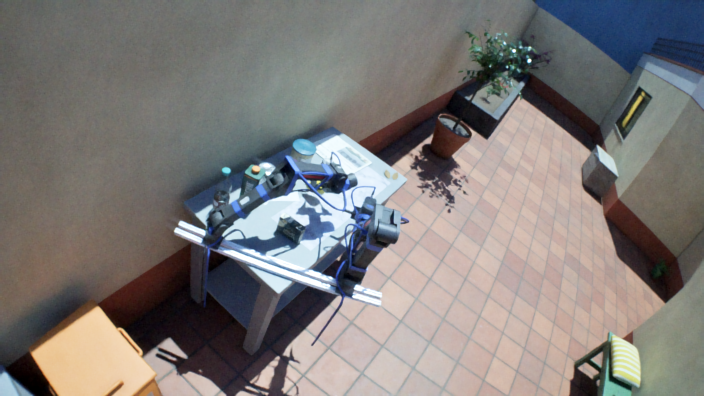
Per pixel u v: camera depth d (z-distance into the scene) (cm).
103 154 95.7
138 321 168.9
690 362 141.7
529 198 425.7
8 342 82.7
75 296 114.2
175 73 103.2
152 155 116.8
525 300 288.7
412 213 321.5
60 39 60.2
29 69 56.5
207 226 128.4
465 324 249.2
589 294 328.1
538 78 875.8
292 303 217.5
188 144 130.9
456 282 278.0
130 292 150.4
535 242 359.8
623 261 413.9
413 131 435.2
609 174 506.6
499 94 619.0
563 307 298.5
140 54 86.4
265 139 177.7
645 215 446.8
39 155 72.5
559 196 468.4
